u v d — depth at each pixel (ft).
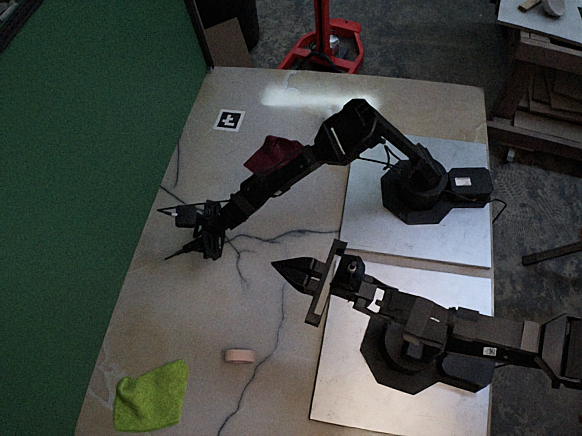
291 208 3.572
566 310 5.288
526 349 1.750
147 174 3.577
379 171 3.598
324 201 3.570
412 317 1.968
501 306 5.442
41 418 2.472
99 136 2.820
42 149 2.286
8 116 1.989
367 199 3.478
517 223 5.996
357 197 3.497
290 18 8.864
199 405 2.875
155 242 3.556
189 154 3.981
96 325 3.063
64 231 2.585
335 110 4.050
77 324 2.821
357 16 8.674
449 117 3.869
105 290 3.144
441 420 2.611
